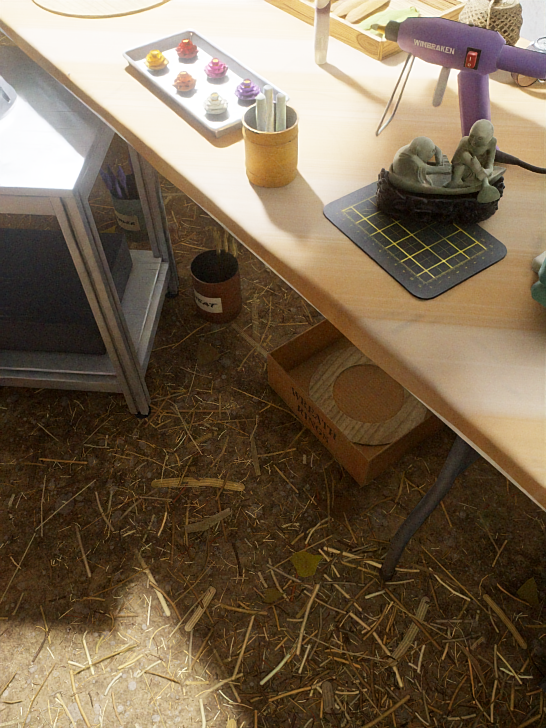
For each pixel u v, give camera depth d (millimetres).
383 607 1148
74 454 1349
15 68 1097
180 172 760
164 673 1083
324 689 1066
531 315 607
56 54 933
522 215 698
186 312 1599
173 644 1112
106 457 1344
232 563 1201
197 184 742
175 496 1287
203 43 927
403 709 1047
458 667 1086
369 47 911
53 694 1065
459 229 681
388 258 654
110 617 1141
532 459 511
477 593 1162
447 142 786
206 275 1585
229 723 1036
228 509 1262
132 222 1703
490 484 1298
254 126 727
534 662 1090
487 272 644
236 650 1105
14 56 1123
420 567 1190
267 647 1108
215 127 777
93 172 973
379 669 1082
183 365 1495
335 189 730
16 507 1275
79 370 1303
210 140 793
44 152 941
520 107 834
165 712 1047
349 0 998
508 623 1129
